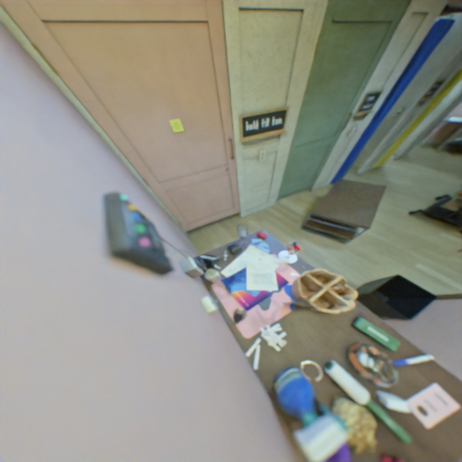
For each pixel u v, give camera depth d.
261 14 0.760
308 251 1.745
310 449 0.236
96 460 0.074
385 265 1.538
